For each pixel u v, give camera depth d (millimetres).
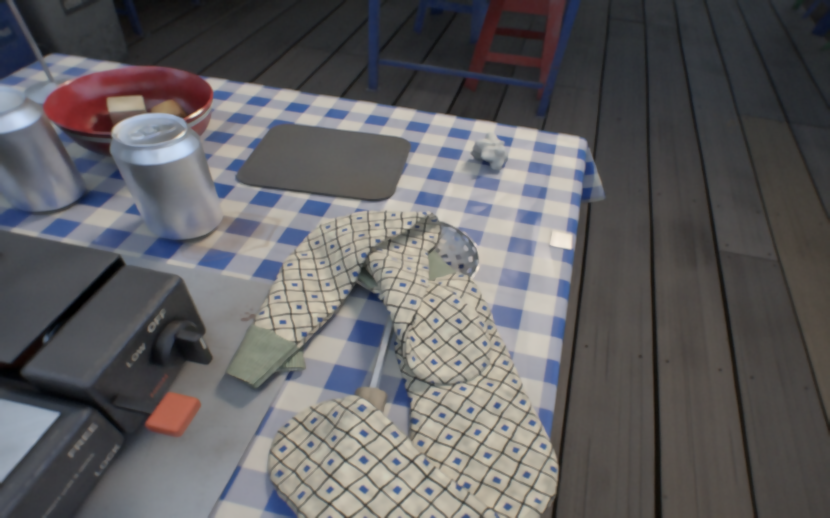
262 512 337
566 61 2503
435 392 398
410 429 381
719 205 1770
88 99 598
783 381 1278
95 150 542
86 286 338
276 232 522
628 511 1039
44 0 1795
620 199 1759
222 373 403
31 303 325
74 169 518
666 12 3080
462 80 2299
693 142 2048
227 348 419
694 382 1263
